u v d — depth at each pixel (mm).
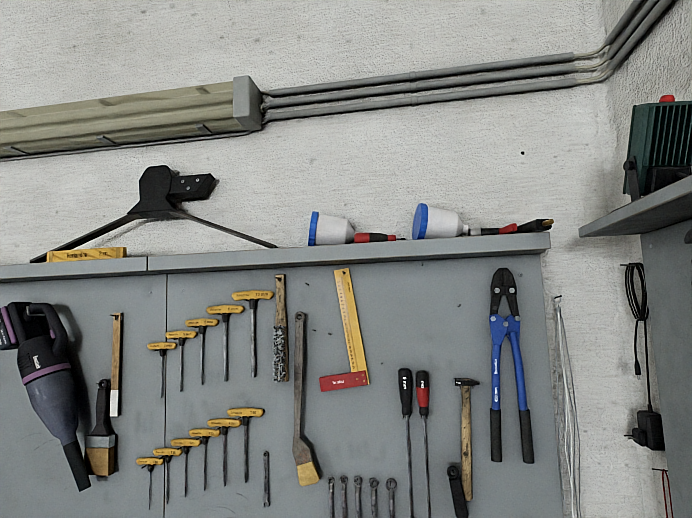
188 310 1161
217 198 1221
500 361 1012
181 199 1240
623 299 1007
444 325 1043
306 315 1104
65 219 1294
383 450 1035
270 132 1213
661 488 913
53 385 1114
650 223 760
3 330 1143
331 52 1206
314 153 1182
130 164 1279
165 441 1132
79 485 1089
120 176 1280
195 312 1157
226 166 1227
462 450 991
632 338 990
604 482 974
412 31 1172
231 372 1122
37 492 1179
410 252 987
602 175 1048
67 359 1173
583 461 986
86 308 1215
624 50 924
